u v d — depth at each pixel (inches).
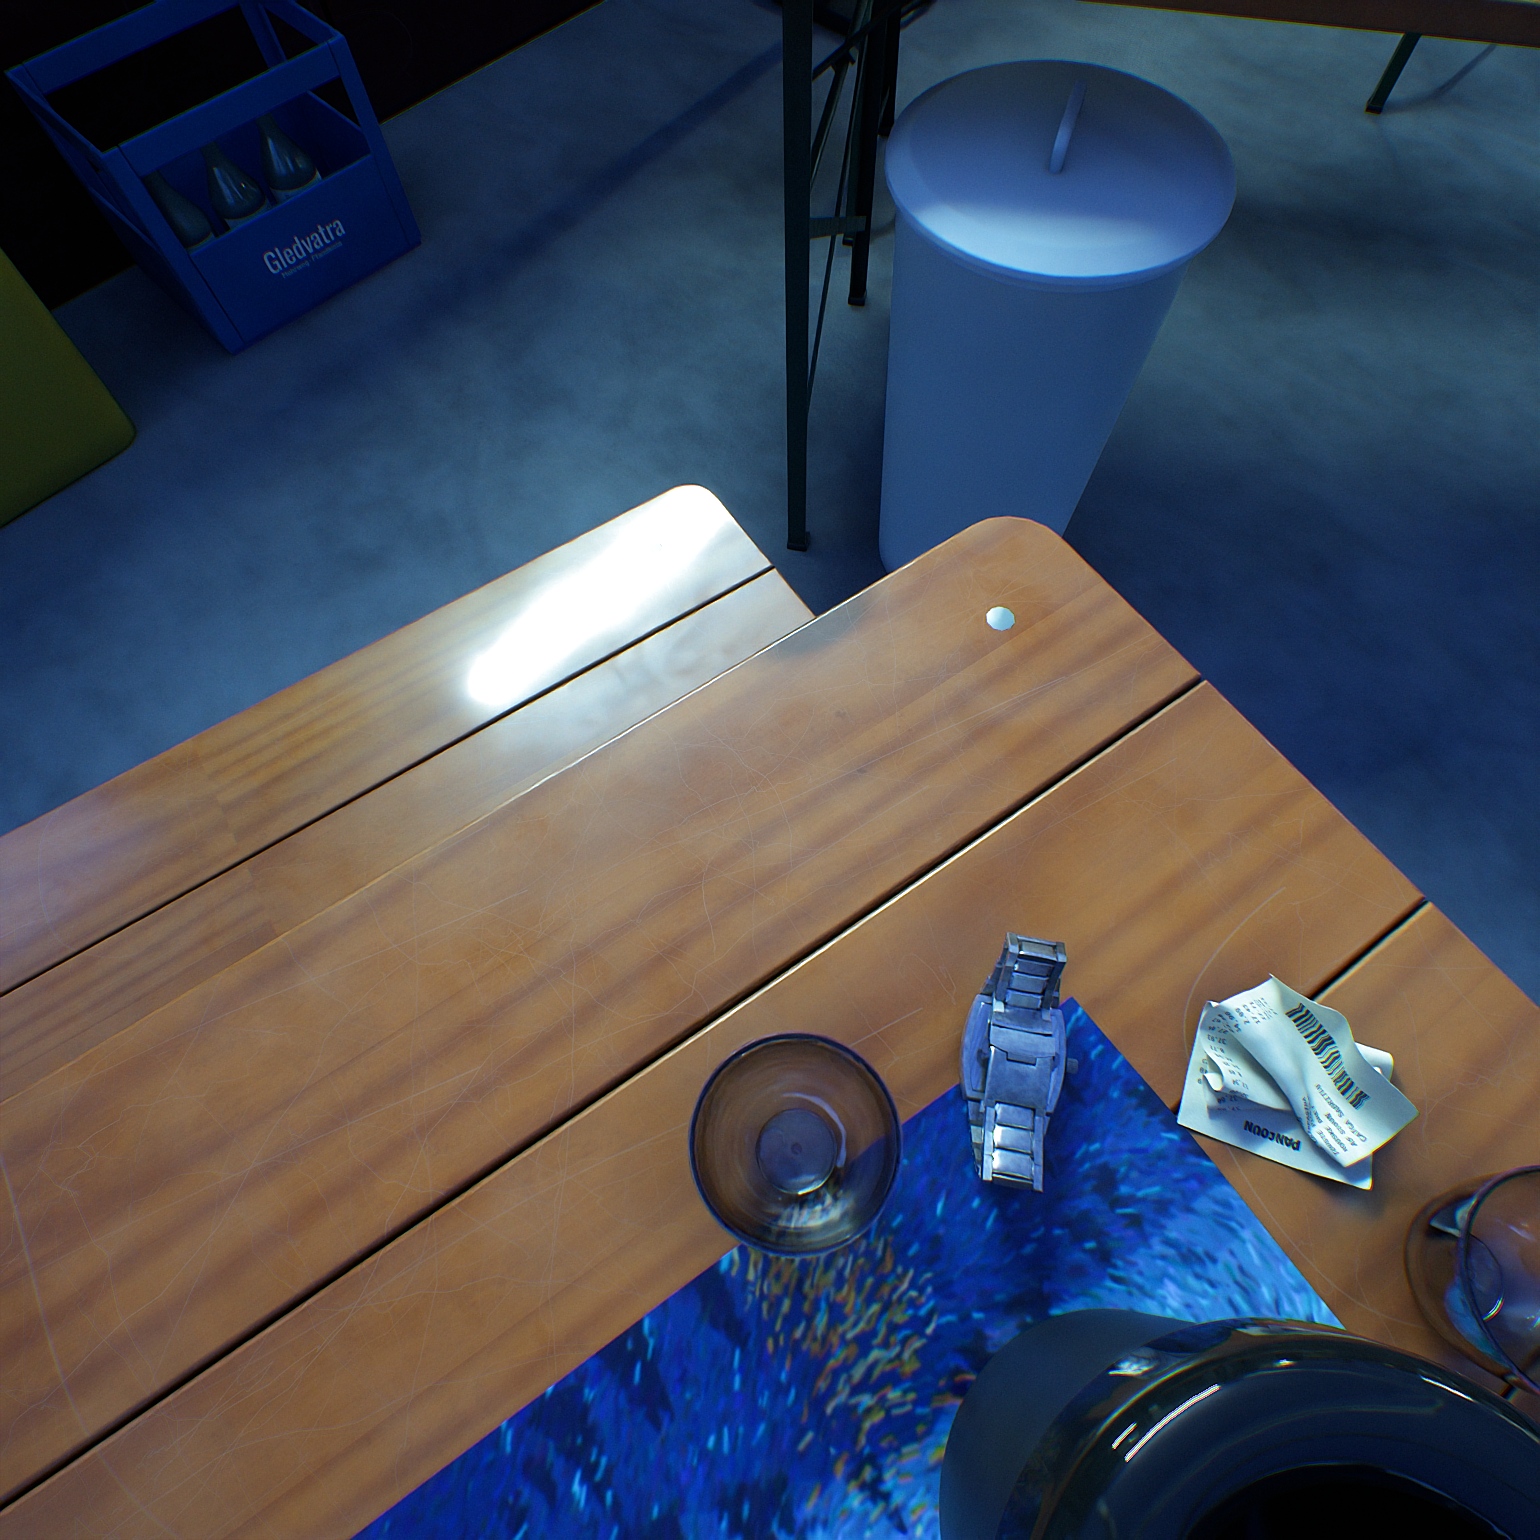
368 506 56.62
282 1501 11.46
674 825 15.28
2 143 56.90
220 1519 11.39
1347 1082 12.94
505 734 29.23
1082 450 41.35
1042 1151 12.27
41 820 28.08
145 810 28.20
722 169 70.17
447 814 28.10
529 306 63.95
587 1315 12.32
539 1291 12.44
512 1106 13.45
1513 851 46.81
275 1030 13.91
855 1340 12.15
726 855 15.06
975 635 16.78
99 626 53.08
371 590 53.98
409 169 70.53
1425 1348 12.09
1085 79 35.38
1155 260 31.68
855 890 14.80
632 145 71.53
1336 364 61.21
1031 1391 9.13
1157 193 32.45
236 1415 11.85
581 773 15.68
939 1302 12.33
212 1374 12.04
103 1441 11.76
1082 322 33.90
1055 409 37.97
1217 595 53.47
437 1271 12.54
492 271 65.52
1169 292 34.73
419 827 27.93
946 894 14.76
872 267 65.37
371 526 55.97
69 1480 11.56
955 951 14.37
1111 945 14.39
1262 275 64.88
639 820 15.32
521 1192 12.96
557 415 59.63
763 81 74.98
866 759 15.76
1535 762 48.89
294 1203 12.90
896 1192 12.91
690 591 31.46
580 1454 11.63
